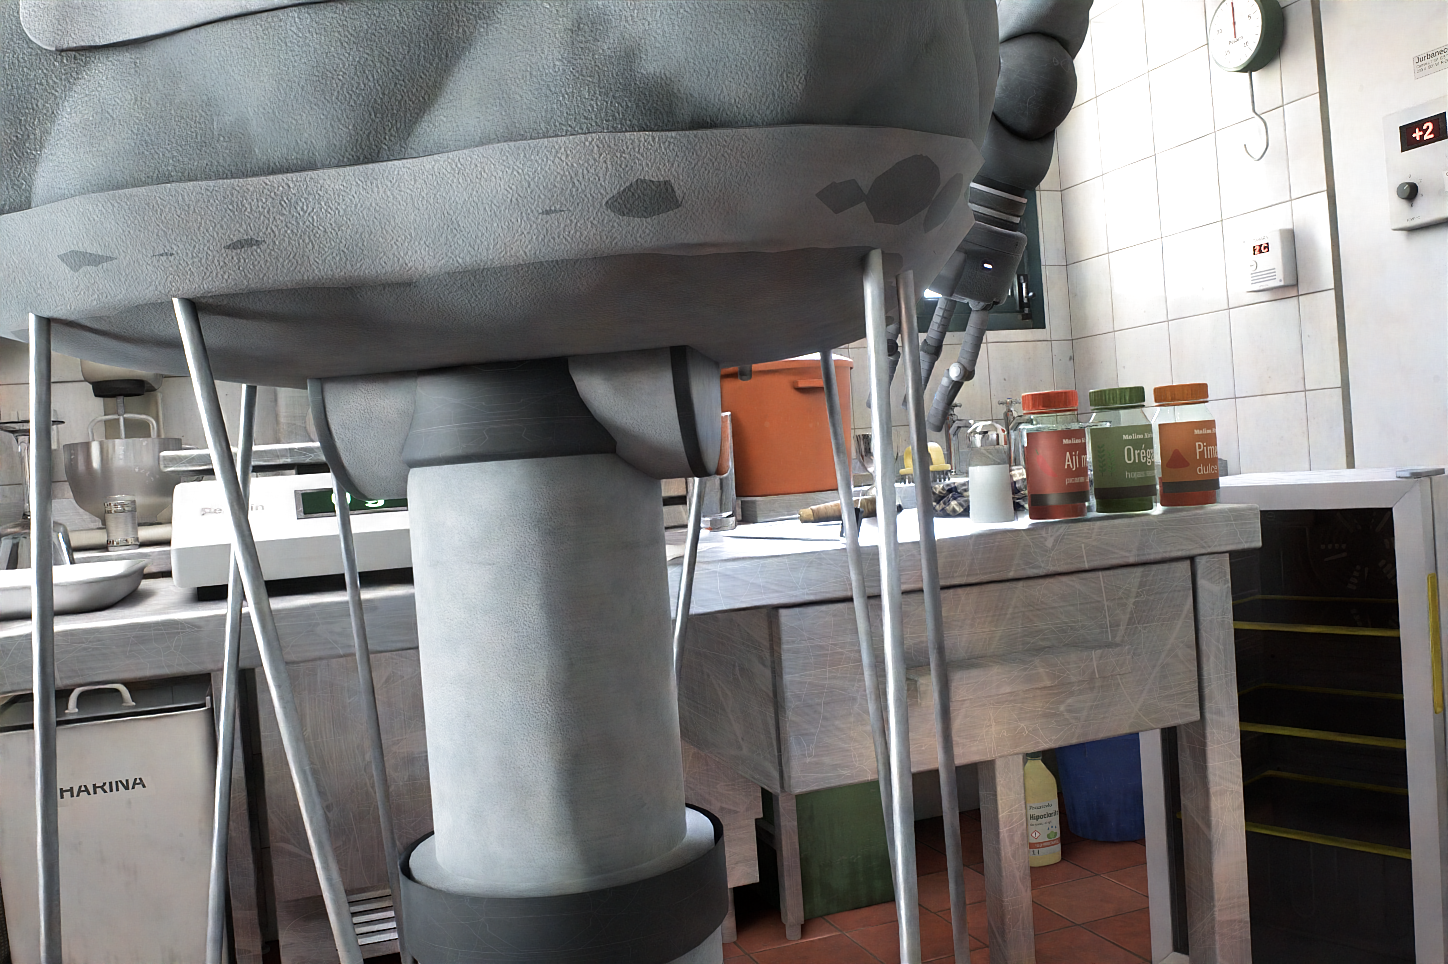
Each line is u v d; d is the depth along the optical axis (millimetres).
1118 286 3091
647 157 302
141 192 311
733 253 330
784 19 291
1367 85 2342
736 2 290
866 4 296
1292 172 2536
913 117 315
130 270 328
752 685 985
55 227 324
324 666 2070
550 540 426
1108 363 3152
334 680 2075
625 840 435
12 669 730
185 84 311
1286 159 2548
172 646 762
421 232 318
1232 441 2760
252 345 367
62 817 1975
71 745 1979
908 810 330
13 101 316
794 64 296
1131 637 1039
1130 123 2999
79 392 2461
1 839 1948
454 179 306
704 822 485
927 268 426
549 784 426
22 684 732
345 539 604
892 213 330
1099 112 3105
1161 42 2872
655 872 430
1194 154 2801
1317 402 2523
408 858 480
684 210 313
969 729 983
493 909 414
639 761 440
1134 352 3053
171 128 310
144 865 2019
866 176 318
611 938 416
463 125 302
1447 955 1729
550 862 426
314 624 791
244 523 332
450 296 340
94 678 746
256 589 329
